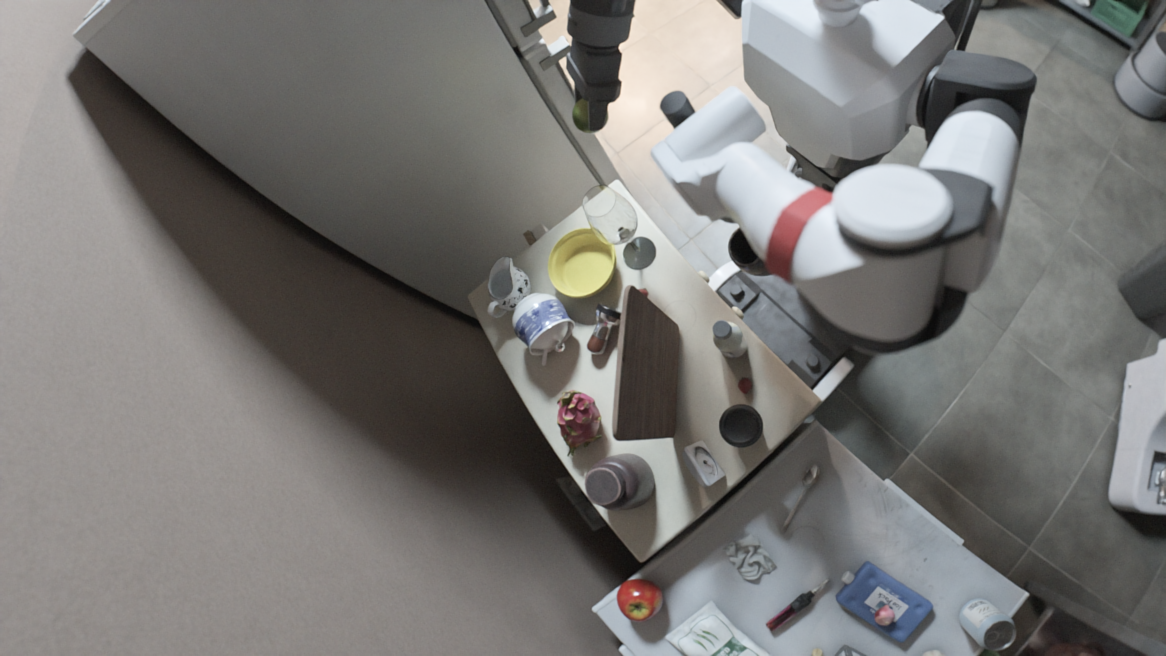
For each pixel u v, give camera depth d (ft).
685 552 1.921
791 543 1.978
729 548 1.927
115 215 0.636
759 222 1.122
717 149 1.552
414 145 2.448
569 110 3.386
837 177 2.592
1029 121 7.300
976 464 4.300
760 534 2.008
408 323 2.731
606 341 2.378
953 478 4.222
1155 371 4.145
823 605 1.745
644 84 7.736
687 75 7.856
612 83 1.935
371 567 0.910
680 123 1.674
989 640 1.327
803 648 1.577
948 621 1.638
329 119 1.879
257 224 1.599
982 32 8.617
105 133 0.676
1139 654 2.174
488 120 2.837
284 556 0.611
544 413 2.150
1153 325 5.118
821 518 2.068
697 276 2.714
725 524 2.037
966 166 1.146
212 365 0.838
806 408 2.254
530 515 2.259
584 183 3.999
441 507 1.605
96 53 0.631
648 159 6.825
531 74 2.956
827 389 4.380
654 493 1.940
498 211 3.347
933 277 0.952
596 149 3.874
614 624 1.598
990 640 1.326
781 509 2.101
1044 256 5.863
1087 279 5.618
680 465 2.044
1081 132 7.165
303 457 1.021
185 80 1.068
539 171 3.484
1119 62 8.247
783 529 2.022
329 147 1.945
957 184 1.026
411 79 2.221
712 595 1.769
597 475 1.686
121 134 0.767
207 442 0.624
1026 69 1.586
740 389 2.258
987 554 3.631
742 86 7.704
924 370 5.024
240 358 1.011
